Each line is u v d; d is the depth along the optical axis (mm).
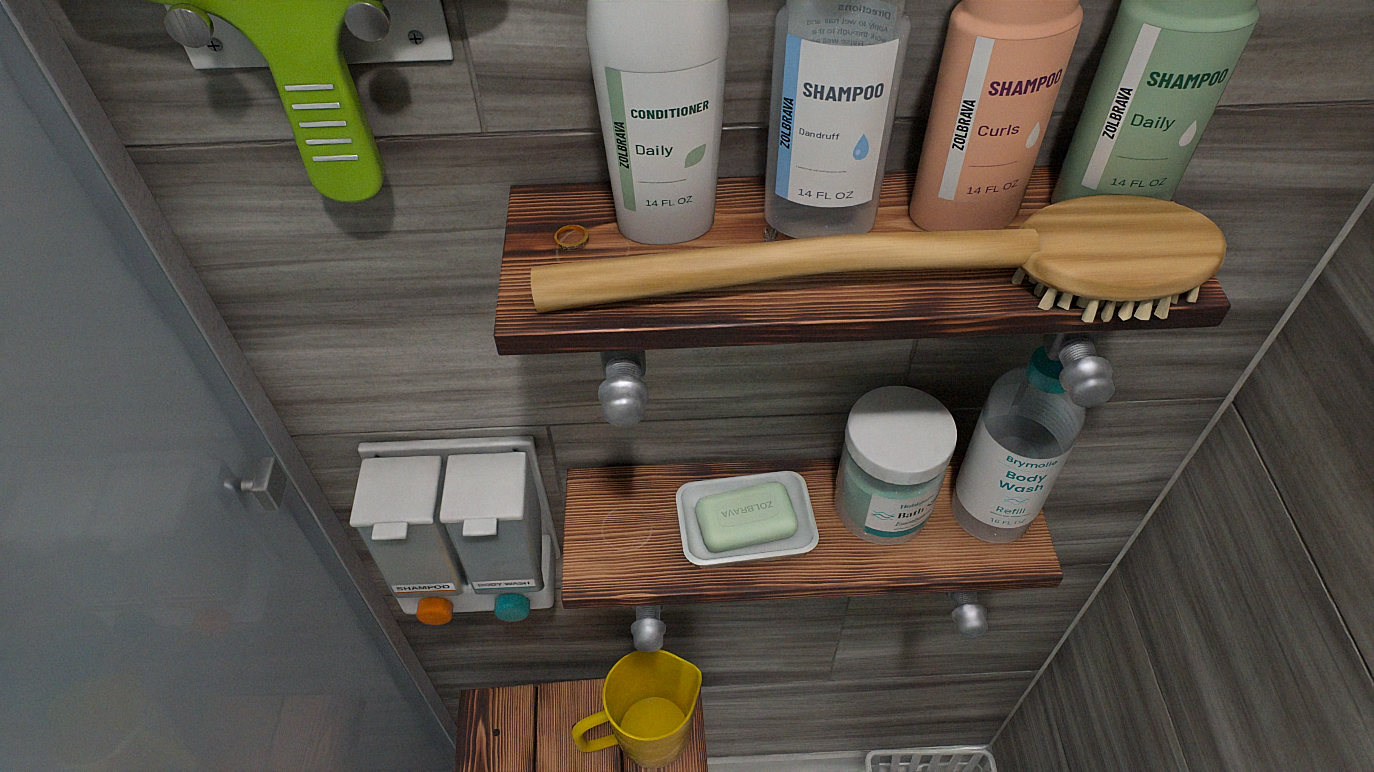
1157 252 530
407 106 580
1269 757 810
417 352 754
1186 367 810
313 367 763
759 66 569
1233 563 851
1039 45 484
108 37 537
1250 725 836
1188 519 924
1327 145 633
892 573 809
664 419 839
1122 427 875
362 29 490
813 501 854
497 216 650
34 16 513
